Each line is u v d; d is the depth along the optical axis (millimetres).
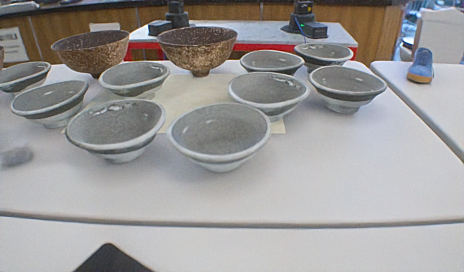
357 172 392
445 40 1941
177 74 735
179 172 399
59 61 1963
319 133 480
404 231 302
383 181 374
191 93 630
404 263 268
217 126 449
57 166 414
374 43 1821
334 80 590
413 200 342
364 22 1749
